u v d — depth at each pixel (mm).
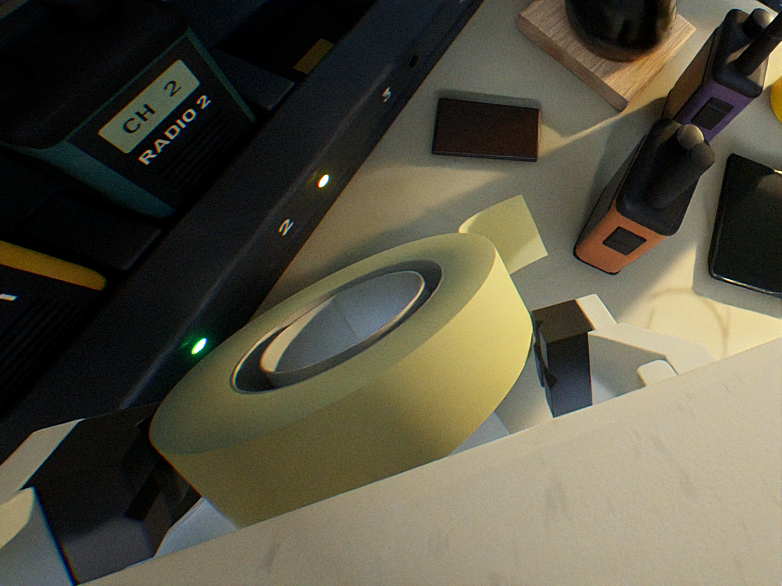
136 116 164
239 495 67
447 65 337
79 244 184
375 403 70
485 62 350
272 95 234
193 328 193
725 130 423
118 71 151
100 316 179
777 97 448
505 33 366
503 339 90
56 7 138
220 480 66
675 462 59
